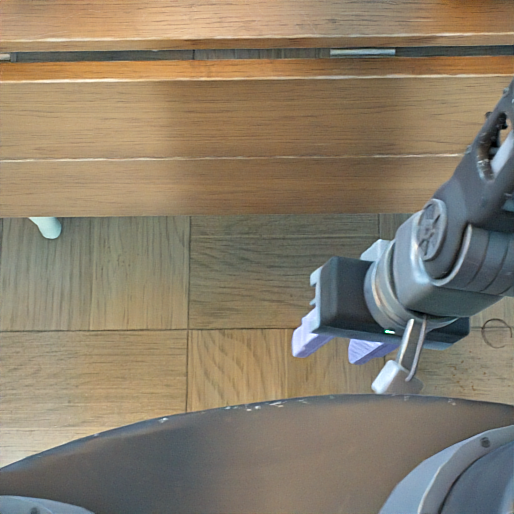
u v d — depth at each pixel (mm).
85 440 616
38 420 1613
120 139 1103
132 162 1158
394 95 1013
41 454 614
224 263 1688
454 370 1625
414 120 1064
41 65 991
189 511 601
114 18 974
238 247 1696
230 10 975
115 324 1659
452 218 640
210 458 610
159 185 1218
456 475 561
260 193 1242
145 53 1814
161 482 606
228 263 1688
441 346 813
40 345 1651
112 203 1270
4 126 1073
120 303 1670
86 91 1003
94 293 1676
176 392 1622
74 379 1632
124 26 971
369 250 808
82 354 1645
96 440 615
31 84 990
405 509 565
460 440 611
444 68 981
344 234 1700
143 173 1186
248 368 1632
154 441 614
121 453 612
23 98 1016
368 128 1080
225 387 1623
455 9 970
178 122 1066
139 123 1068
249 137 1099
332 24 968
